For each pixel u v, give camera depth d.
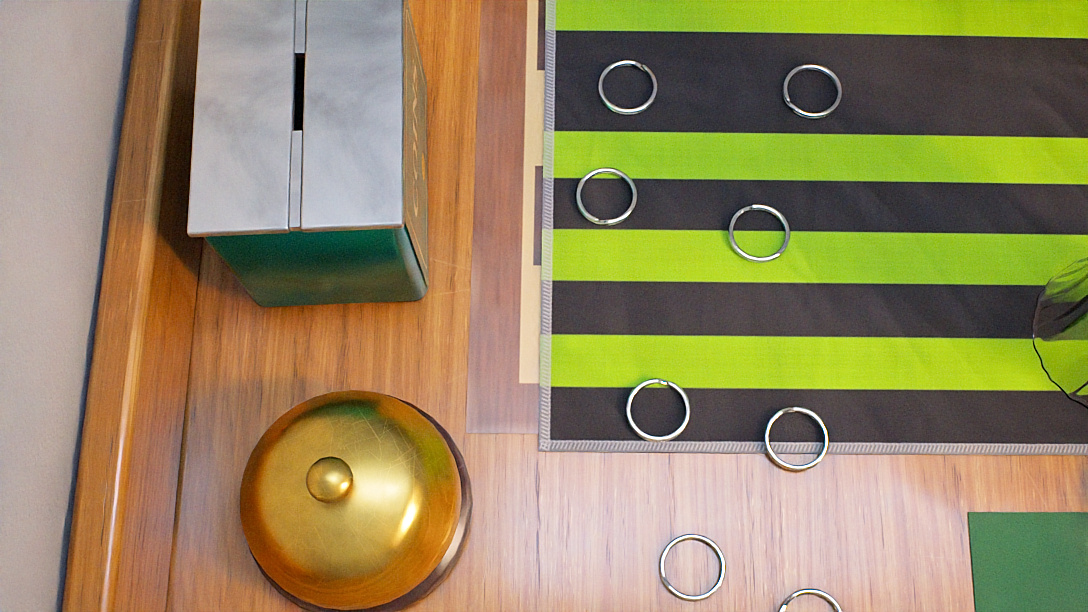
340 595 0.425
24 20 0.375
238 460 0.475
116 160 0.456
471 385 0.483
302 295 0.478
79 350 0.423
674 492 0.470
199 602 0.459
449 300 0.494
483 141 0.514
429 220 0.504
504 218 0.504
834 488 0.470
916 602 0.457
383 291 0.478
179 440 0.471
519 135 0.515
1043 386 0.480
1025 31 0.527
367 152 0.415
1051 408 0.477
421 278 0.474
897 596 0.458
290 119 0.419
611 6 0.532
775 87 0.520
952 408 0.478
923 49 0.525
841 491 0.470
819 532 0.465
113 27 0.450
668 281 0.494
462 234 0.502
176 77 0.462
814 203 0.504
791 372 0.483
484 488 0.471
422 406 0.481
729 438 0.475
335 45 0.427
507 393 0.482
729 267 0.496
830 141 0.512
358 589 0.423
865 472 0.472
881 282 0.493
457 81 0.523
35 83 0.384
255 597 0.459
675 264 0.496
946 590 0.458
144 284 0.434
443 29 0.530
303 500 0.418
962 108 0.516
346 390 0.452
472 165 0.511
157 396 0.445
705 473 0.472
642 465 0.473
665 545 0.464
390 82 0.423
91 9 0.429
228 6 0.432
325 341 0.489
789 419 0.477
